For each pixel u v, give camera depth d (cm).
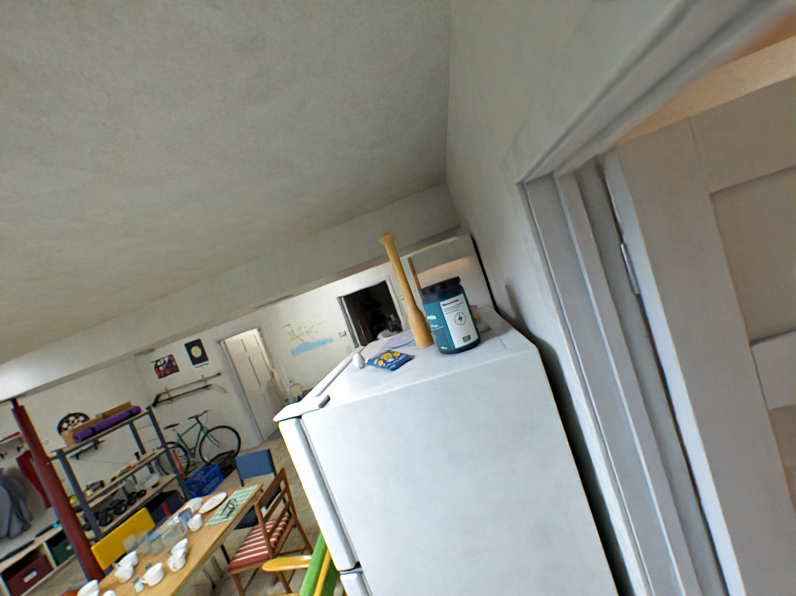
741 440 46.4
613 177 46.2
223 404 513.8
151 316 211.9
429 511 73.0
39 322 162.2
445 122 100.6
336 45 55.3
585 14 22.3
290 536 271.0
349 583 79.4
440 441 70.2
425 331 97.8
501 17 38.1
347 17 50.6
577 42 24.1
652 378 51.1
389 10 52.1
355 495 75.6
